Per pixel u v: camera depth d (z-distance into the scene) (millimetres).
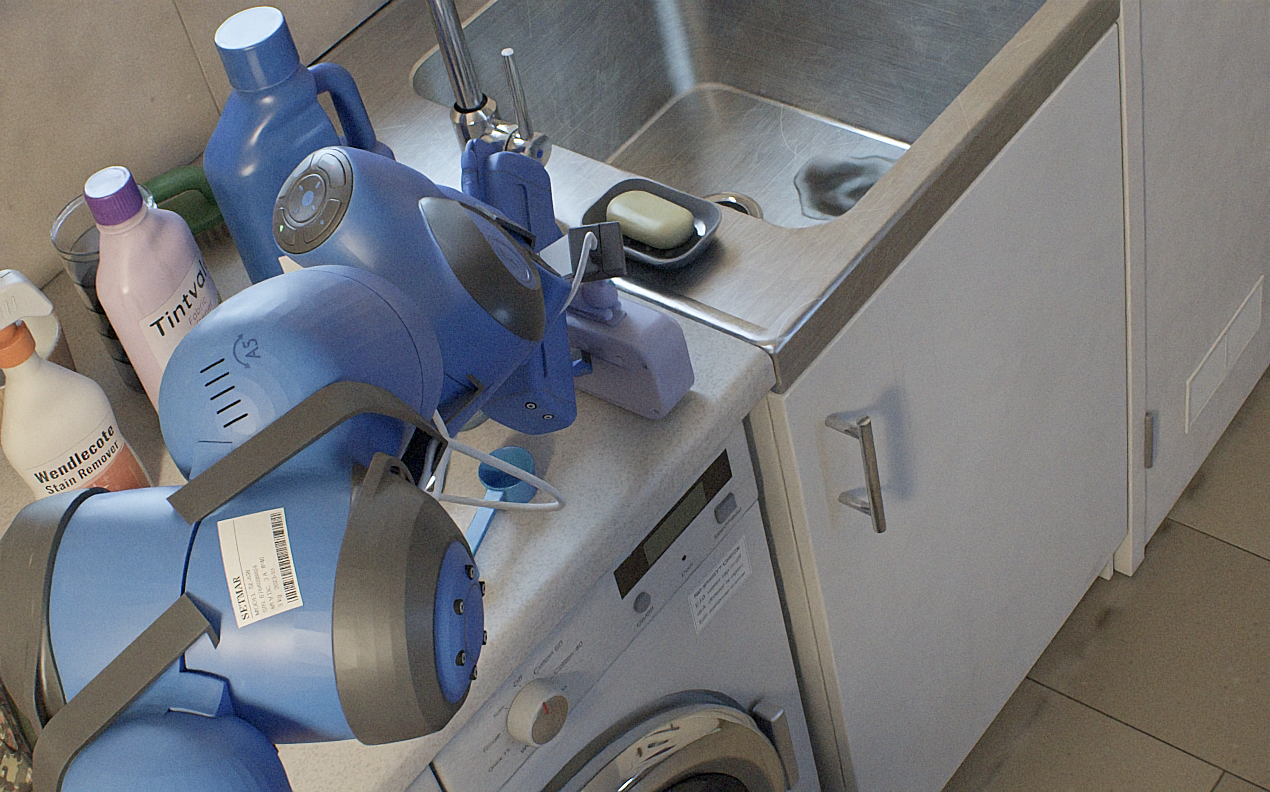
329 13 1842
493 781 1416
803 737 1829
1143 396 2150
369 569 757
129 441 1519
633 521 1382
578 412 1446
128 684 742
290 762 1266
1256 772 2120
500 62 1907
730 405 1433
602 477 1395
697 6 2078
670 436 1411
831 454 1593
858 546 1695
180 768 713
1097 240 1890
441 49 1564
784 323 1471
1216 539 2364
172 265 1406
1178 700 2210
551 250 1313
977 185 1635
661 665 1562
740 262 1531
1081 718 2220
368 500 783
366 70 1826
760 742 1657
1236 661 2231
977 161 1615
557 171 1658
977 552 1920
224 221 1655
